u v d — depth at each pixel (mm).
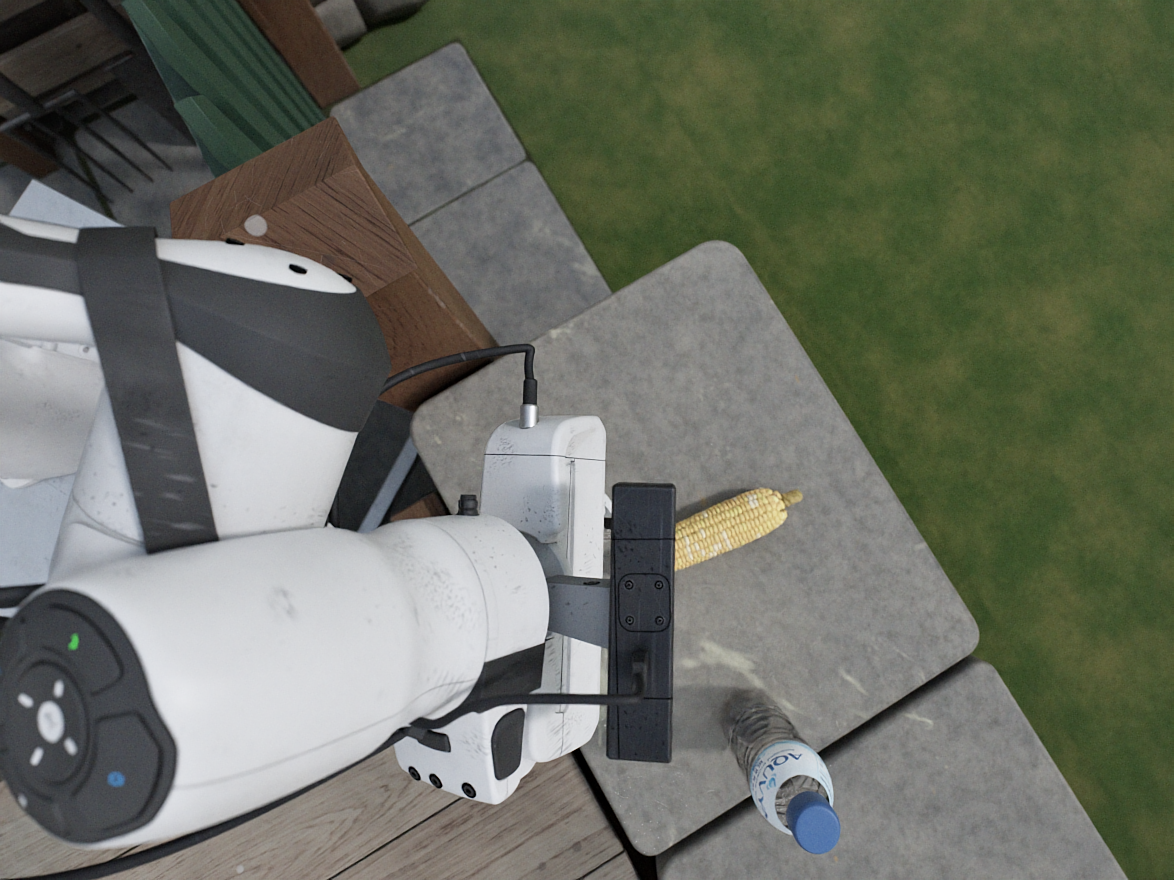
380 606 213
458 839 637
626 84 1681
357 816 641
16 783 167
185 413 214
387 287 430
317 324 231
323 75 1547
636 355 674
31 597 174
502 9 1712
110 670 157
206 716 163
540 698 235
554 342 676
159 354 207
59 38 1353
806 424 663
